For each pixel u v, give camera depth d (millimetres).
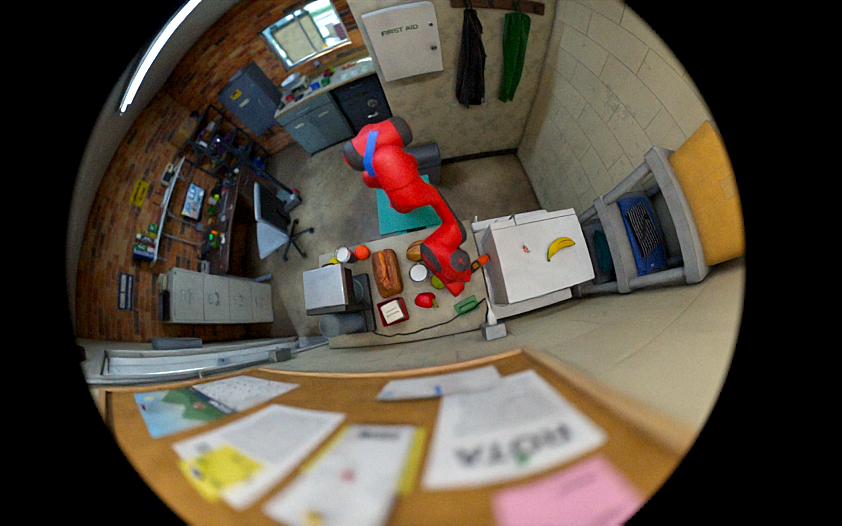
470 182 1975
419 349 733
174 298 952
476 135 1652
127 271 662
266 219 1438
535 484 59
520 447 109
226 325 1907
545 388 192
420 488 90
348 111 2002
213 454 79
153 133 749
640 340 176
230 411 187
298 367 612
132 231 732
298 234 2172
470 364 388
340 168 2359
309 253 2209
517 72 872
